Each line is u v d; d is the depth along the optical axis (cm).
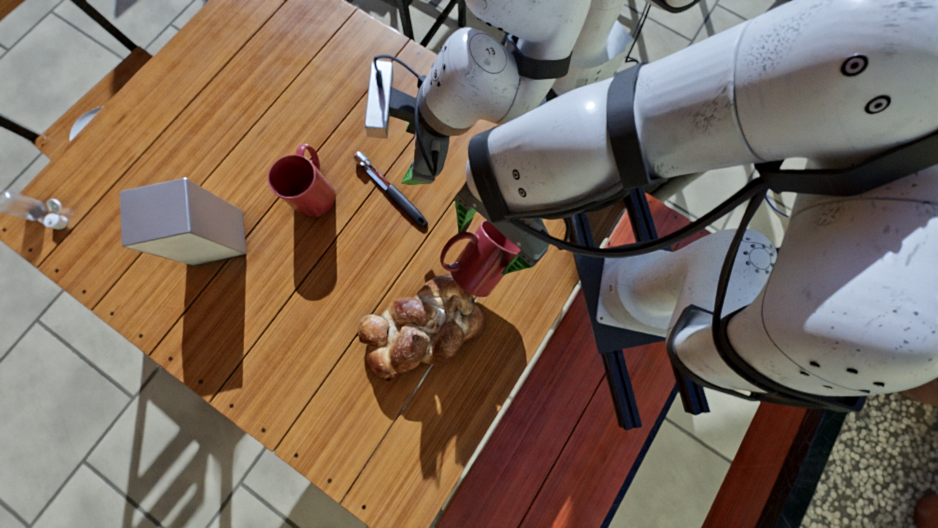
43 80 156.3
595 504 84.9
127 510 123.0
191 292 66.9
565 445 87.5
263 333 66.1
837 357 18.1
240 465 126.4
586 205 25.8
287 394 63.5
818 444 55.8
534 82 38.5
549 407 89.1
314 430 62.3
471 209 49.4
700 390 61.6
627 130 21.7
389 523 59.6
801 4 16.9
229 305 66.5
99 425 128.4
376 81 42.6
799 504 54.1
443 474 61.2
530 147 26.1
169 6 164.9
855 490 127.2
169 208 55.0
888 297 16.7
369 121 42.7
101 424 128.4
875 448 130.2
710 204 148.6
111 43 160.5
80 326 135.3
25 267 139.5
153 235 54.1
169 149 72.7
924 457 129.7
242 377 63.9
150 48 160.2
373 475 61.0
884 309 16.7
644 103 23.0
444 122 42.5
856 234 18.3
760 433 65.4
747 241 37.4
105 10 164.1
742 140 19.7
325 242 69.2
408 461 61.5
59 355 133.0
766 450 62.7
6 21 162.3
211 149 72.8
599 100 23.4
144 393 130.8
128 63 107.3
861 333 17.1
